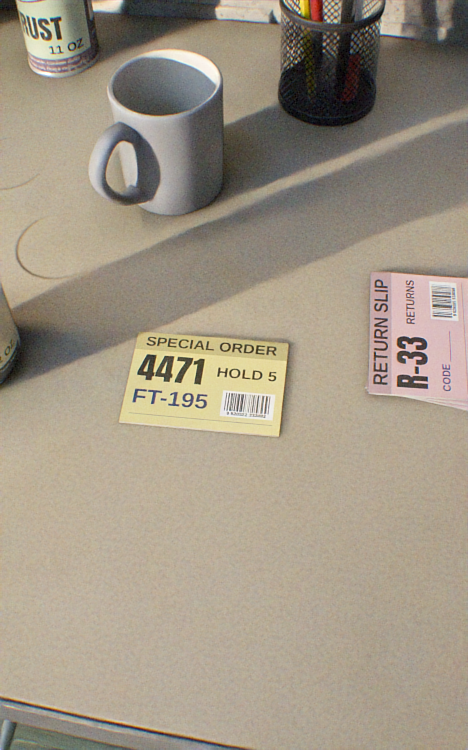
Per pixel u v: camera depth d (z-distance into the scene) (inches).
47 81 30.06
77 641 19.04
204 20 31.80
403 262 24.83
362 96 27.61
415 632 18.91
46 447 21.83
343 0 24.69
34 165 27.60
